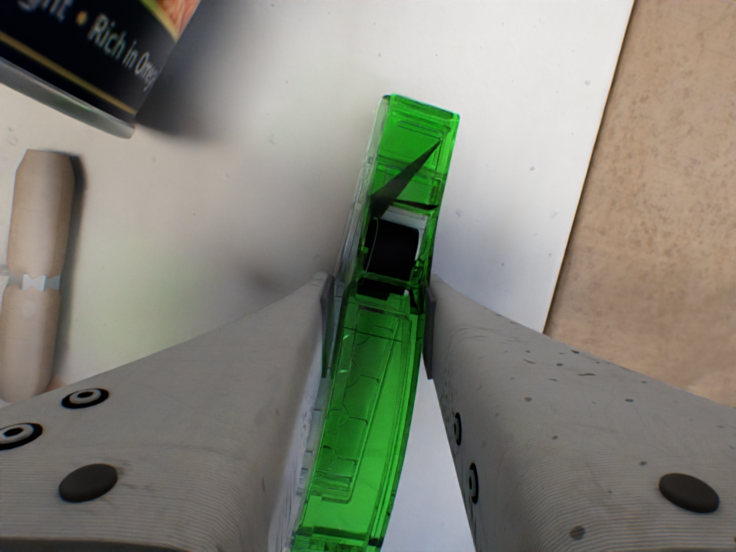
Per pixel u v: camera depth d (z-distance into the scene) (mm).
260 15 130
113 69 80
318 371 102
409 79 138
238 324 85
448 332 90
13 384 124
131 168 131
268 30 131
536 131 146
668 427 53
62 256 126
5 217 129
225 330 82
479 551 61
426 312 113
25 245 119
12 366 123
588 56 145
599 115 149
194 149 133
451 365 84
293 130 136
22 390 125
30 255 120
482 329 85
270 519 53
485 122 143
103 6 72
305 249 141
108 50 77
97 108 81
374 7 134
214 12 129
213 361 69
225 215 137
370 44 136
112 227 133
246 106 133
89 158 130
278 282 141
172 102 130
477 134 144
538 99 145
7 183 128
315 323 96
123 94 86
